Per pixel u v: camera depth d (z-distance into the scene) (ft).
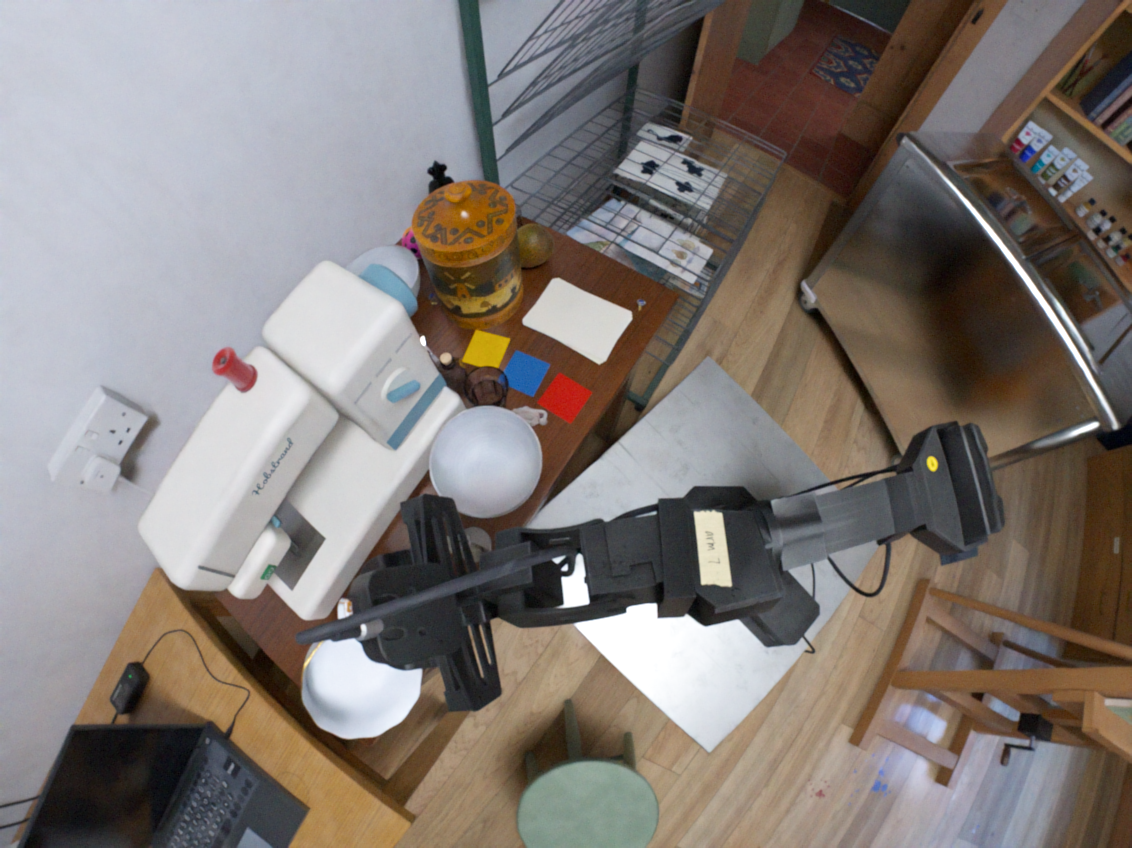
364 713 1.001
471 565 1.029
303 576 1.688
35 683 1.247
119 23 0.674
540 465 1.901
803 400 4.938
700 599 0.828
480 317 2.266
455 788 3.477
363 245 2.444
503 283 2.101
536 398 2.255
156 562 1.942
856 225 3.694
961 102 3.523
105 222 1.000
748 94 7.320
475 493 2.054
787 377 5.033
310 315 1.316
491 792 3.480
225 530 1.133
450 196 1.683
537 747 3.674
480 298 2.110
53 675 1.349
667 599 0.750
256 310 1.963
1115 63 1.998
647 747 3.678
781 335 5.227
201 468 1.134
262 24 1.055
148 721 1.550
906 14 4.307
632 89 3.592
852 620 4.076
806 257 5.706
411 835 3.241
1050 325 2.090
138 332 1.354
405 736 3.650
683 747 3.673
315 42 1.294
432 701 3.800
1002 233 2.258
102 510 1.474
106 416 1.276
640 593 0.800
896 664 3.709
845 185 6.420
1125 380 1.868
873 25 10.571
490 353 2.327
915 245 3.108
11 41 0.484
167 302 1.430
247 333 1.983
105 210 0.977
